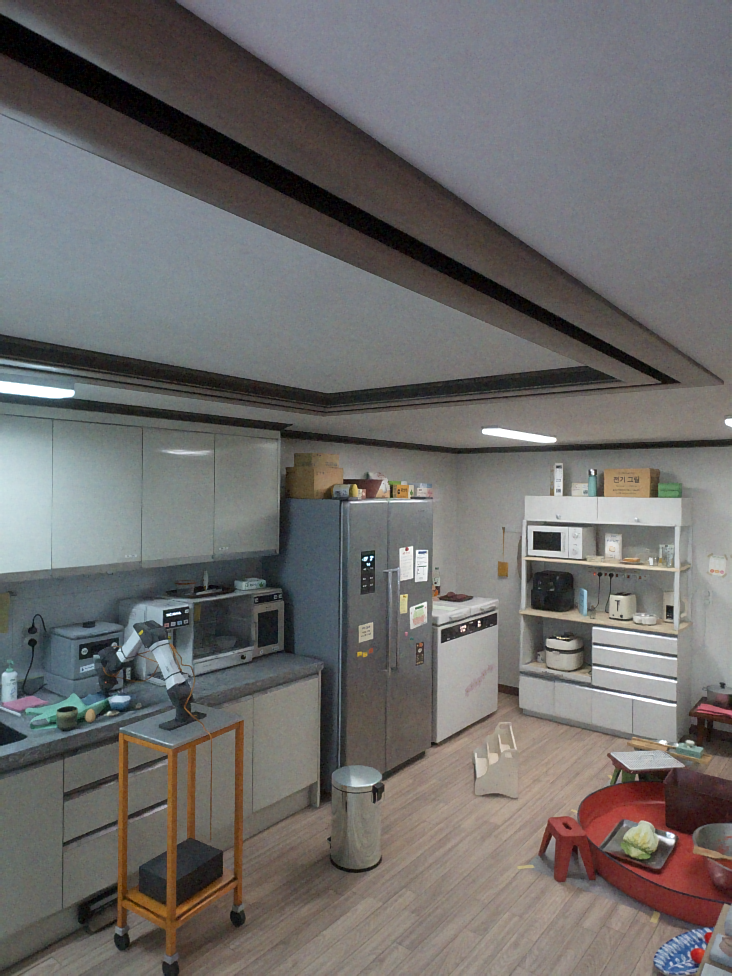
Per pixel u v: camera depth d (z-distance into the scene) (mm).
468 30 561
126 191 987
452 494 6254
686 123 700
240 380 2656
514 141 739
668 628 4757
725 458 4900
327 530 3946
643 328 1552
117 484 3183
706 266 1142
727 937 1583
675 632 4671
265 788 3484
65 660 3061
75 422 3015
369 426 4140
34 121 685
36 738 2592
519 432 4202
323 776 3957
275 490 4006
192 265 1314
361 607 3937
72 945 2647
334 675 3907
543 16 544
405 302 1558
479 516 6166
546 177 823
